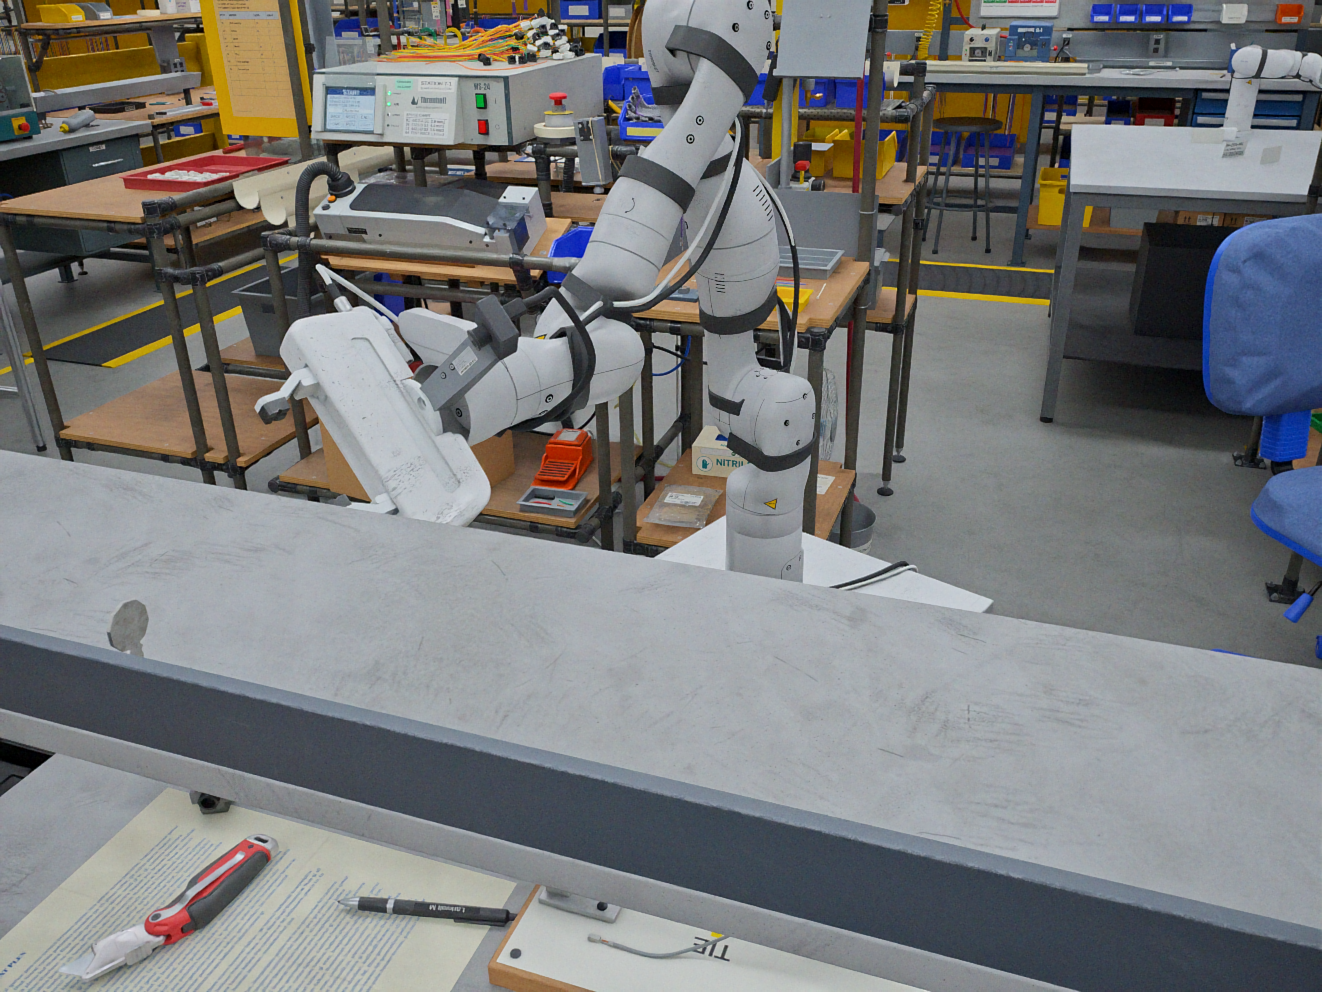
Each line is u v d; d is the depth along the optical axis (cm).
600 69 279.3
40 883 85.8
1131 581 285.2
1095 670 48.3
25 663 45.0
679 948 77.0
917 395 404.6
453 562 57.7
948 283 532.8
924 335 466.2
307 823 91.2
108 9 549.6
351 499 253.5
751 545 129.3
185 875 86.2
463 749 38.3
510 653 50.2
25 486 66.8
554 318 99.0
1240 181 343.0
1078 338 387.9
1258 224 215.3
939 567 293.2
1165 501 325.4
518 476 255.0
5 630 45.3
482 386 87.1
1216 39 547.0
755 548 129.4
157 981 77.3
